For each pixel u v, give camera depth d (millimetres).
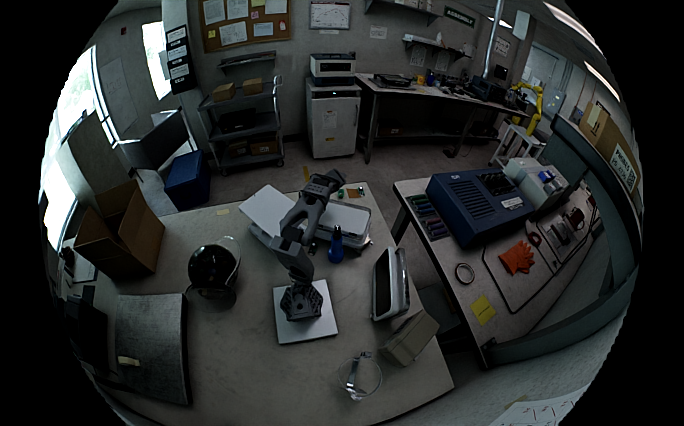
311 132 2130
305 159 2366
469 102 1905
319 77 1688
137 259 407
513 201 655
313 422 299
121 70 1369
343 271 560
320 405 329
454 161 2594
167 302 395
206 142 2144
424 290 1214
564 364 129
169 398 230
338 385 364
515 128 1997
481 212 600
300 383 361
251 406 305
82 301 216
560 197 750
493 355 361
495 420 136
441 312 1114
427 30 1792
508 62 2179
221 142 2305
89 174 946
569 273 533
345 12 1533
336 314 480
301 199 381
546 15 881
